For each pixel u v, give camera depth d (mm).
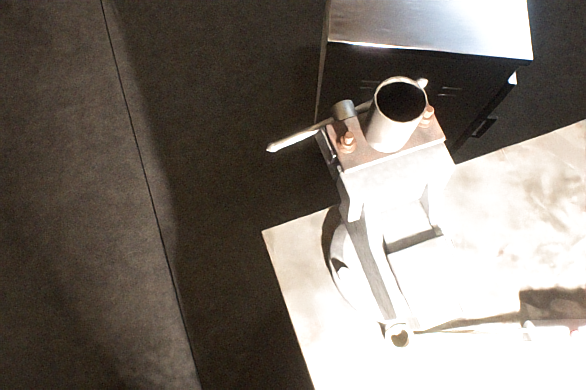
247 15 1845
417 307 500
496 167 692
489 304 623
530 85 1763
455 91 1132
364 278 606
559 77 1779
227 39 1804
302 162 1634
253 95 1722
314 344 602
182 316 1459
